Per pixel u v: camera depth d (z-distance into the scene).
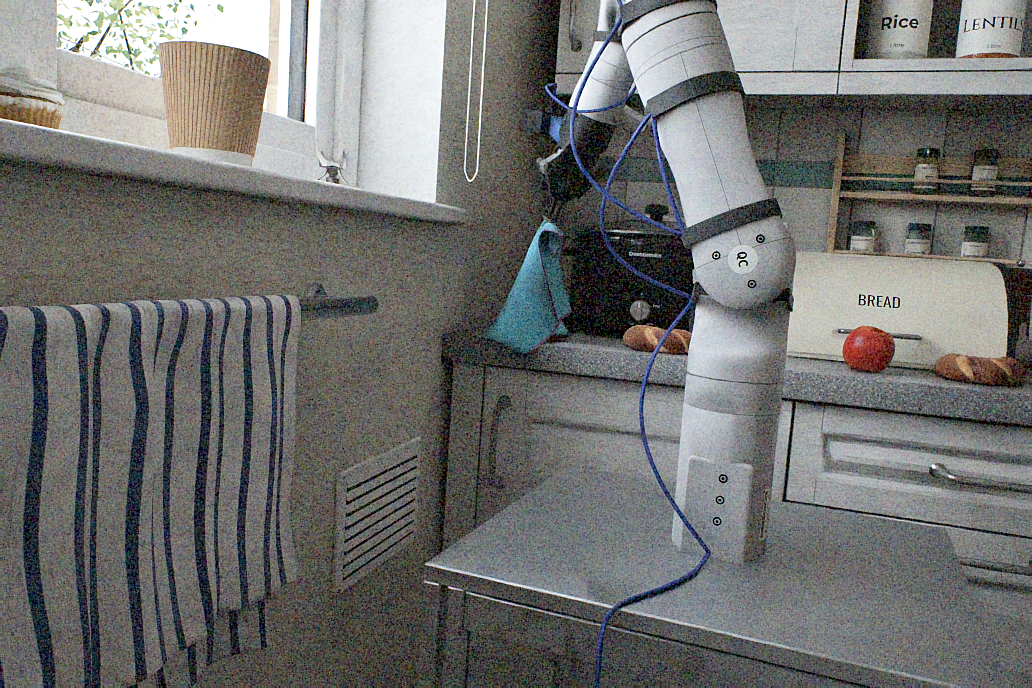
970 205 1.529
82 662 0.523
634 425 1.184
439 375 1.266
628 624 0.642
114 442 0.552
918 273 1.256
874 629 0.636
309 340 0.908
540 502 0.905
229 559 0.687
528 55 1.515
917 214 1.559
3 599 0.482
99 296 0.624
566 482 0.992
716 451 0.757
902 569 0.772
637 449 1.191
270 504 0.716
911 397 1.050
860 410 1.083
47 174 0.571
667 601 0.663
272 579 0.734
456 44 1.204
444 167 1.207
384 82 1.198
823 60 1.303
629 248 1.345
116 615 0.563
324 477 0.968
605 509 0.896
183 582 0.639
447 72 1.184
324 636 1.005
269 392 0.699
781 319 0.791
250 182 0.729
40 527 0.492
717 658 0.619
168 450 0.617
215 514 0.667
